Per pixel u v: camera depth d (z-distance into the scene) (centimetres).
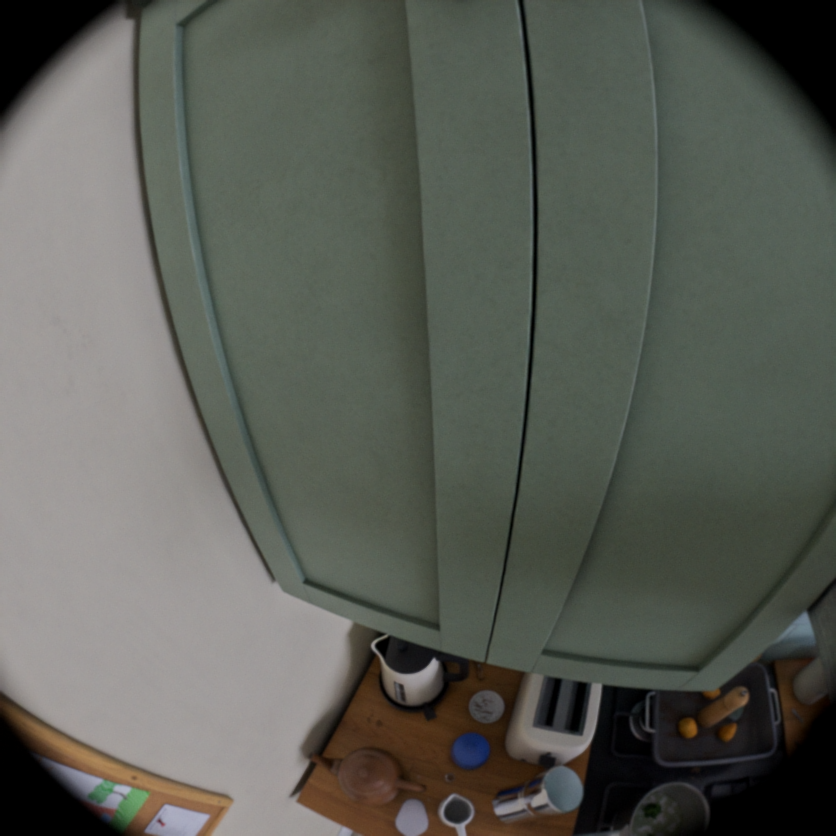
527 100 11.5
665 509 19.2
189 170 19.8
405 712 69.4
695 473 17.3
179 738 28.2
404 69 12.9
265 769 43.2
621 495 20.0
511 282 16.1
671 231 12.6
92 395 22.3
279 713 48.3
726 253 11.8
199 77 15.6
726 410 15.0
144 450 27.7
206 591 35.3
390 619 37.2
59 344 18.9
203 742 31.7
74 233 17.9
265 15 12.4
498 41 10.3
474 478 22.6
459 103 12.6
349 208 17.8
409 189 16.2
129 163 20.2
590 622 26.8
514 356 17.8
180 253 22.8
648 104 9.6
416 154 15.1
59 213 16.2
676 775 42.2
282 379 25.9
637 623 24.9
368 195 17.1
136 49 15.2
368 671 79.7
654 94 9.3
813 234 9.0
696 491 17.8
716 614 21.2
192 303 24.8
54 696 15.6
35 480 17.7
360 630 78.0
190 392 32.2
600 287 14.6
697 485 17.6
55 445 19.4
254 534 39.4
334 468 28.5
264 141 17.1
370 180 16.6
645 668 26.8
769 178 9.0
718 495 17.2
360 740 62.9
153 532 28.8
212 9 12.4
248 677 41.6
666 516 19.4
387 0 10.8
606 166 11.8
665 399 16.3
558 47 9.6
